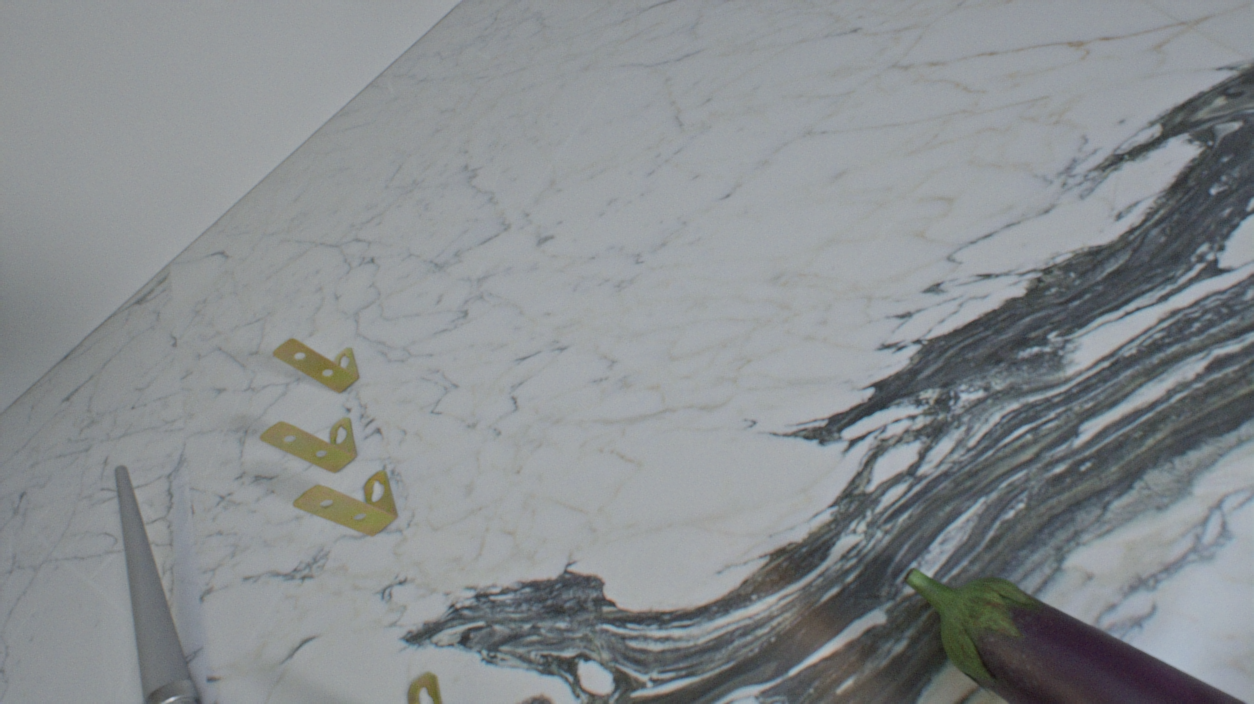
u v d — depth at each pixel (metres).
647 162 0.439
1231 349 0.230
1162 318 0.245
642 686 0.261
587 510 0.316
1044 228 0.286
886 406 0.276
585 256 0.417
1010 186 0.304
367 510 0.353
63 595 0.484
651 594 0.279
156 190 0.699
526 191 0.488
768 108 0.412
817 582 0.252
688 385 0.328
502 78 0.606
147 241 0.720
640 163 0.442
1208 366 0.231
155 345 0.644
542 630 0.293
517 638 0.297
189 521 0.461
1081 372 0.248
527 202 0.479
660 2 0.547
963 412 0.260
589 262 0.412
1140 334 0.246
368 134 0.680
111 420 0.601
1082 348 0.253
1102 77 0.313
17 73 0.593
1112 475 0.226
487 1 0.725
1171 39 0.307
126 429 0.578
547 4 0.648
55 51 0.599
